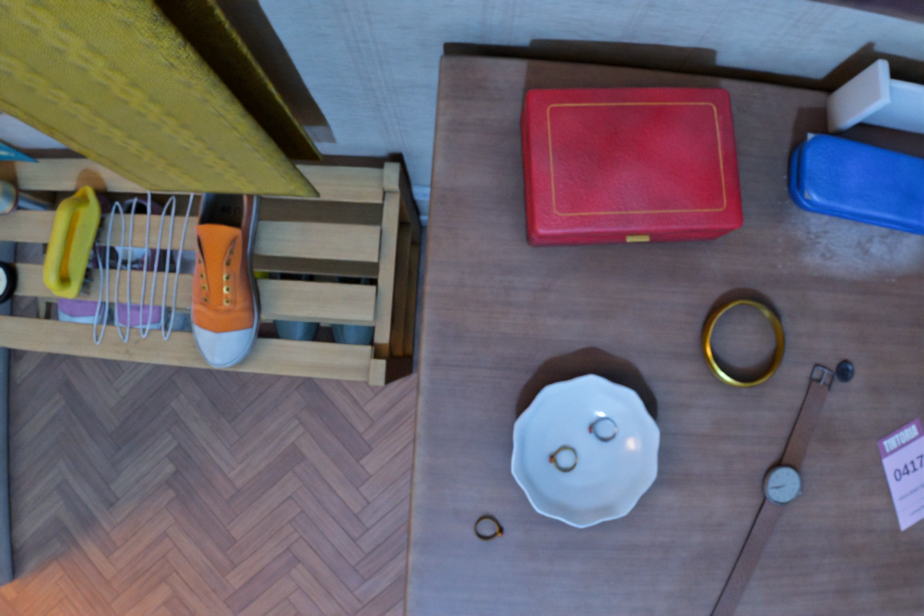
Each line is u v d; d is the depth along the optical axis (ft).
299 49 2.205
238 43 1.735
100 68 1.509
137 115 1.862
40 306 4.171
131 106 1.784
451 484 1.924
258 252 3.345
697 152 1.767
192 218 3.363
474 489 1.922
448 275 1.972
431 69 2.327
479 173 1.995
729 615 1.873
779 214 1.976
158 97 1.712
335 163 3.641
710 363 1.904
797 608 1.877
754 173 1.987
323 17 1.969
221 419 5.038
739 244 1.970
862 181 1.856
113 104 1.767
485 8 1.867
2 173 3.400
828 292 1.955
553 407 1.905
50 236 3.092
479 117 2.009
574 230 1.755
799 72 2.053
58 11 1.205
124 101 1.743
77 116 1.870
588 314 1.959
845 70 1.982
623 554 1.901
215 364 3.185
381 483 4.989
